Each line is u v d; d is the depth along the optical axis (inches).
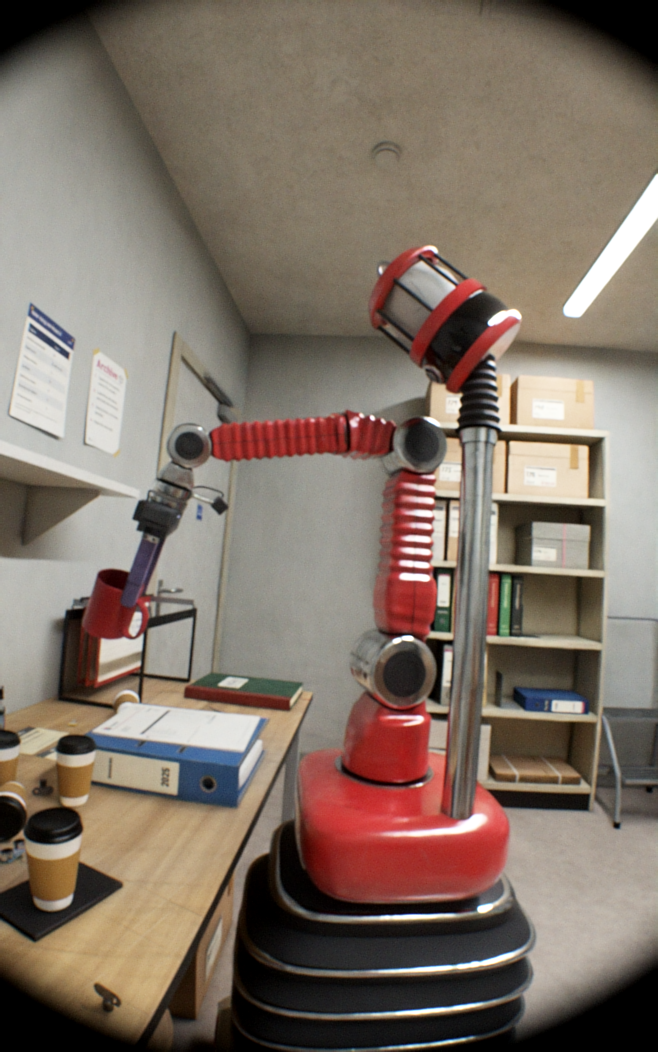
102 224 56.25
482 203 74.37
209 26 47.61
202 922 20.68
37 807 28.77
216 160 69.41
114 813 29.56
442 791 27.97
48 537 51.71
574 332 112.06
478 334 27.79
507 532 114.49
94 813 29.19
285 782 62.72
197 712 42.92
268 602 118.86
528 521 114.29
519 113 56.67
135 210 63.56
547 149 61.84
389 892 25.27
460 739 27.29
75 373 54.41
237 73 54.33
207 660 108.71
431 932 26.96
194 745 35.18
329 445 33.66
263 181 73.55
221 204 79.34
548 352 119.07
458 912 26.98
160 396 77.06
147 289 69.66
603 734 107.63
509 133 60.14
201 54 51.53
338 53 50.97
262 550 120.48
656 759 105.57
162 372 77.12
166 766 32.81
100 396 59.73
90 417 57.90
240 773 35.44
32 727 42.33
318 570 118.55
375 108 58.64
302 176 72.04
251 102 58.77
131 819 29.11
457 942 26.85
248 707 56.23
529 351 119.57
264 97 57.92
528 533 104.12
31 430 47.78
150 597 65.92
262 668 117.19
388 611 32.95
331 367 124.11
